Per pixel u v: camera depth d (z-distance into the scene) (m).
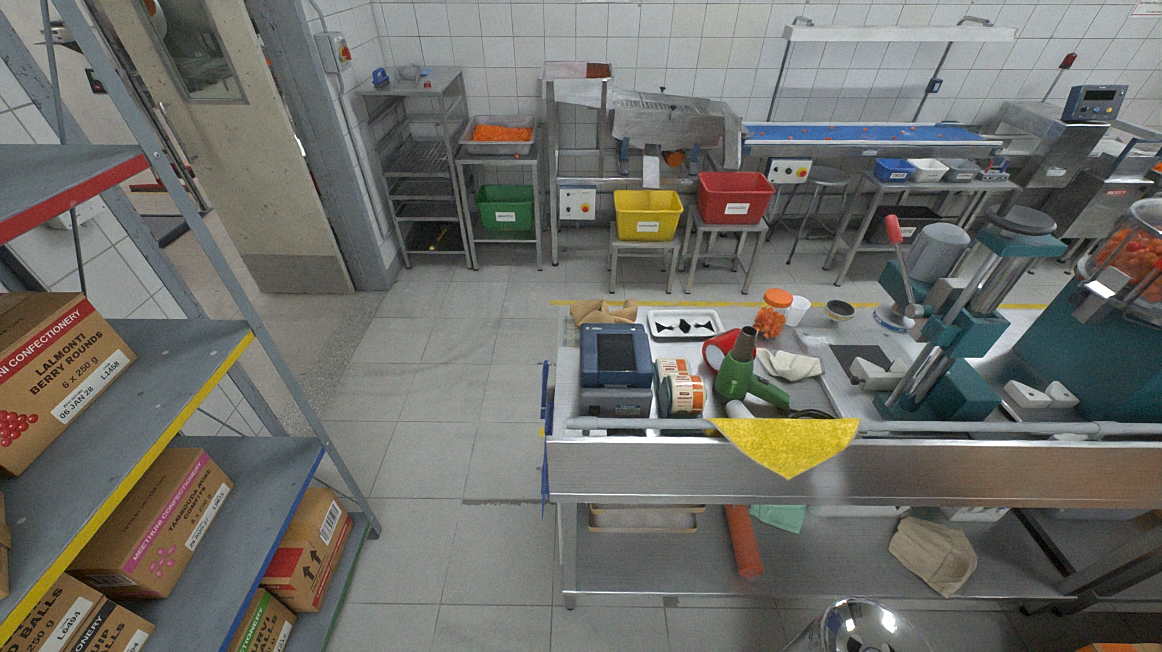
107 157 0.782
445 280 3.147
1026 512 1.679
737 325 1.474
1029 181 2.841
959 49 2.896
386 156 3.015
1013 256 0.817
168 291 1.413
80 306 0.885
